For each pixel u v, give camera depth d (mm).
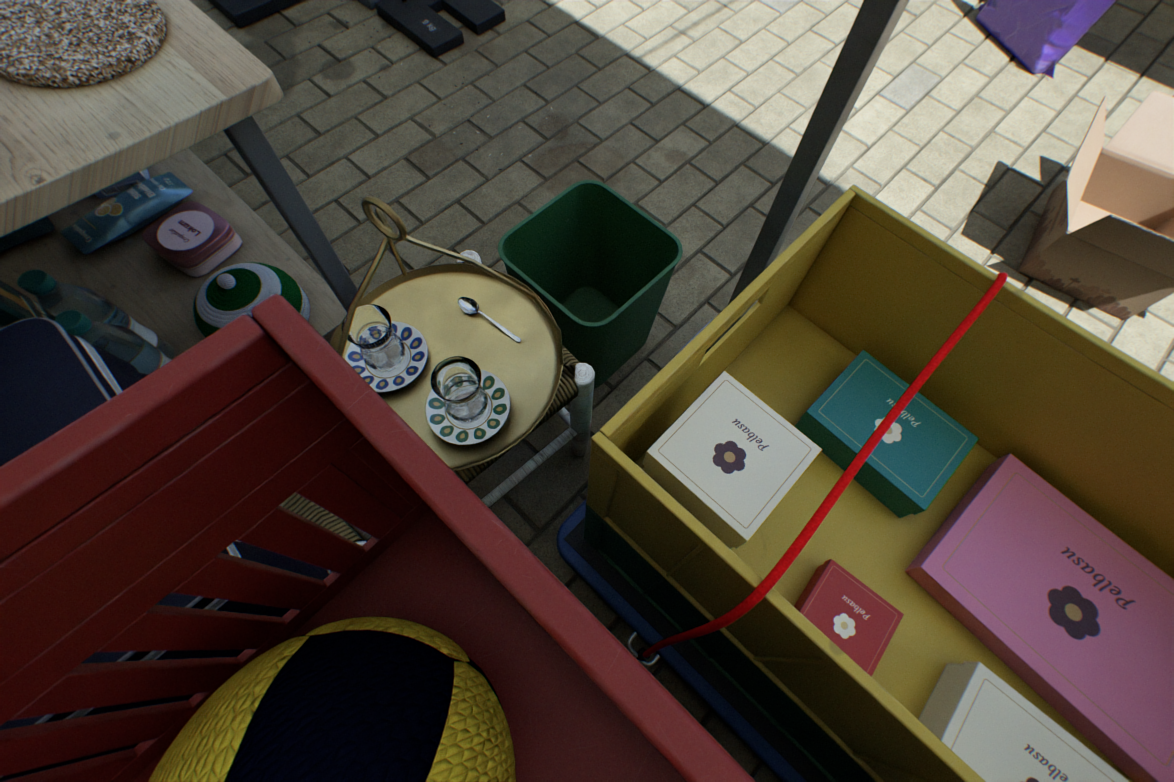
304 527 236
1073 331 506
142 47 518
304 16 1536
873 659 534
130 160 489
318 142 1339
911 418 630
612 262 1077
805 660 434
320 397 187
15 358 457
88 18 527
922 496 591
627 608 789
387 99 1422
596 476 506
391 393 718
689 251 1252
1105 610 566
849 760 546
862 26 531
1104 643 552
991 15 1632
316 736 178
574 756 285
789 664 485
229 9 1470
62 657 178
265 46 1475
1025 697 560
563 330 907
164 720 256
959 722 502
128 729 238
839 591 559
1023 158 1441
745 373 701
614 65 1518
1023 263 1272
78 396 447
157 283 941
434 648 226
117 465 144
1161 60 1633
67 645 176
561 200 939
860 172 1393
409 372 719
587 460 1030
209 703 200
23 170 462
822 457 658
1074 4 1449
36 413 437
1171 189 1264
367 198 473
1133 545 617
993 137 1471
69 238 941
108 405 140
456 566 322
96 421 138
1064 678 537
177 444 155
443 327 764
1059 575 578
